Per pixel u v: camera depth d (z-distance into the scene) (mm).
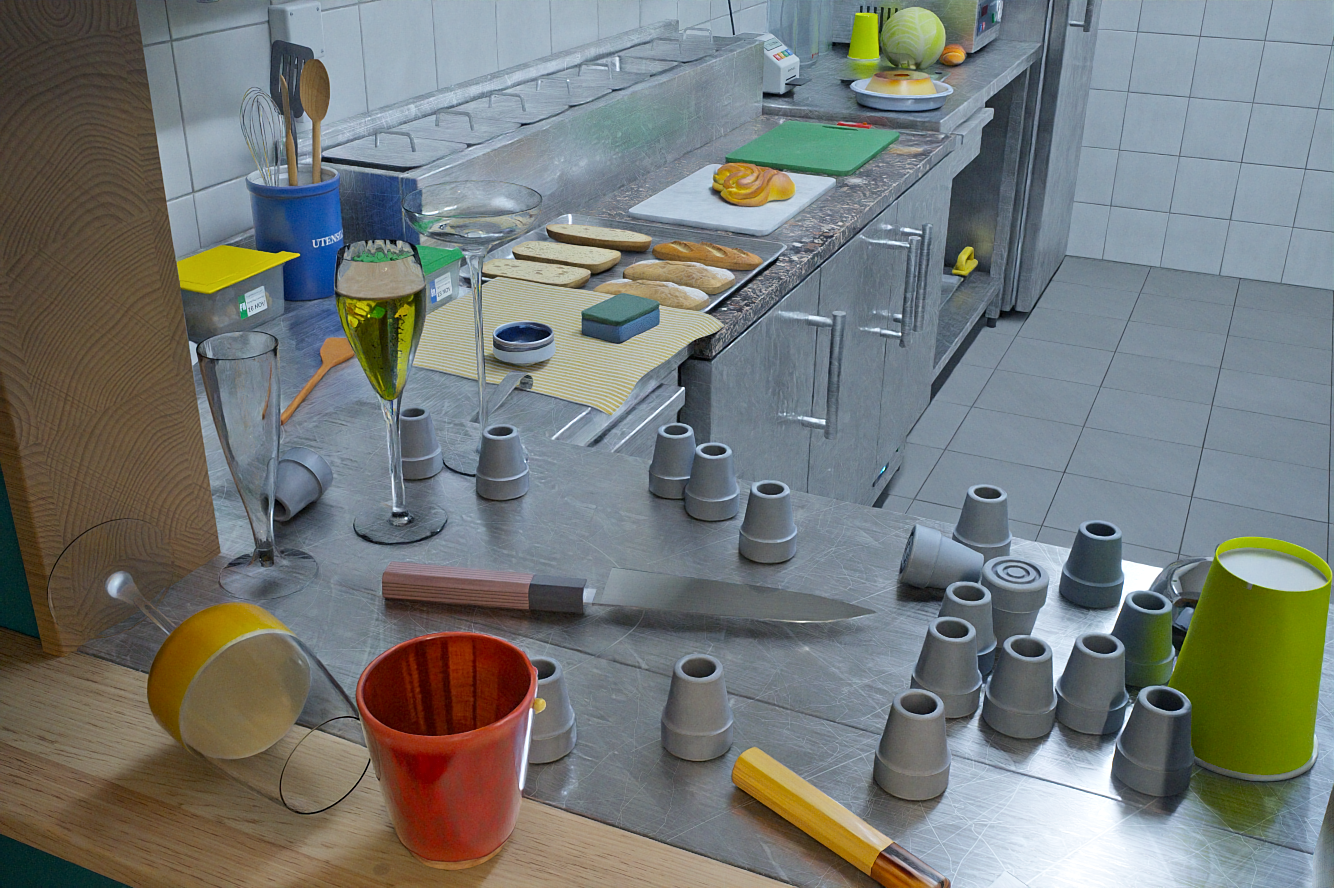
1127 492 3269
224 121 1875
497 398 1525
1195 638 752
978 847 693
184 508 913
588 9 2770
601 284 1986
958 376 3923
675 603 879
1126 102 4698
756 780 714
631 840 695
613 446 1557
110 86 788
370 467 1080
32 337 771
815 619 864
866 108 3064
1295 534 3089
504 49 2504
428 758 622
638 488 1051
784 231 2248
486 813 653
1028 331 4263
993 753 762
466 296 1874
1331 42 4365
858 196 2453
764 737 773
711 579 929
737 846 692
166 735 769
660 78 2593
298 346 1701
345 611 888
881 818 712
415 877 670
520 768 659
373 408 1184
